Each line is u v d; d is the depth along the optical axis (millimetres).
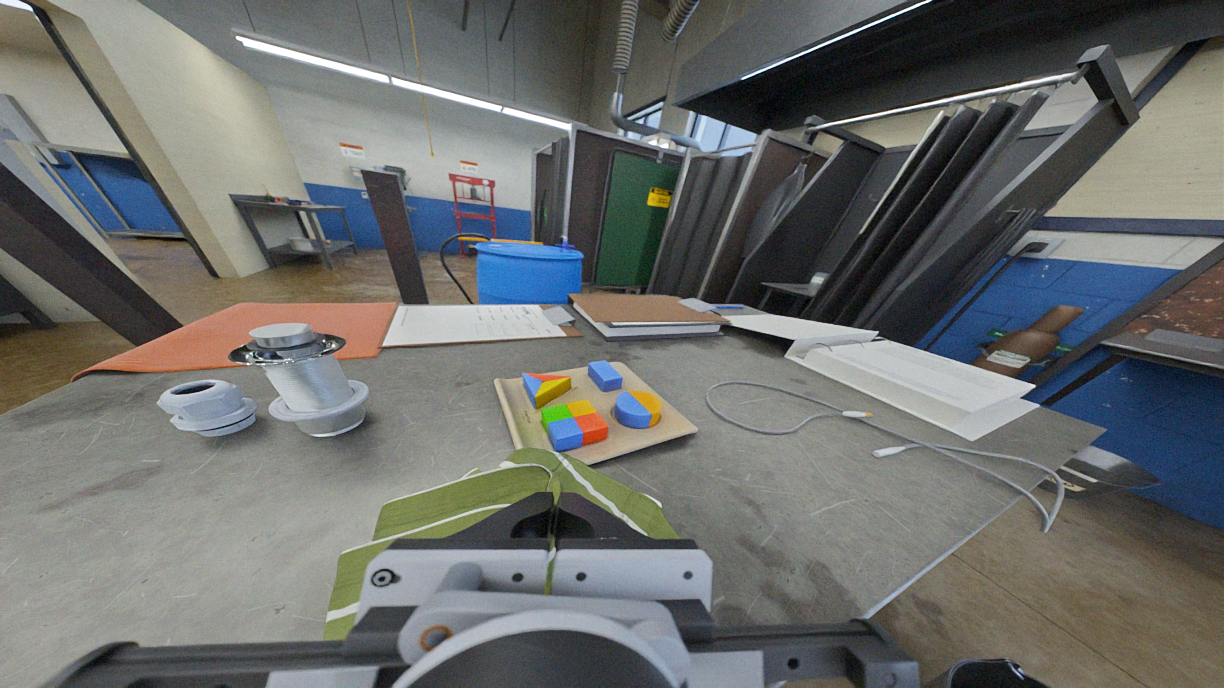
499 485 183
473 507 184
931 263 1308
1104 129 1201
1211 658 776
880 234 1376
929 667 694
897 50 1831
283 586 160
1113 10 1189
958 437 375
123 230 4012
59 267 504
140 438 238
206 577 160
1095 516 1201
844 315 1565
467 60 4436
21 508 181
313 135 4296
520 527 113
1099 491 1211
